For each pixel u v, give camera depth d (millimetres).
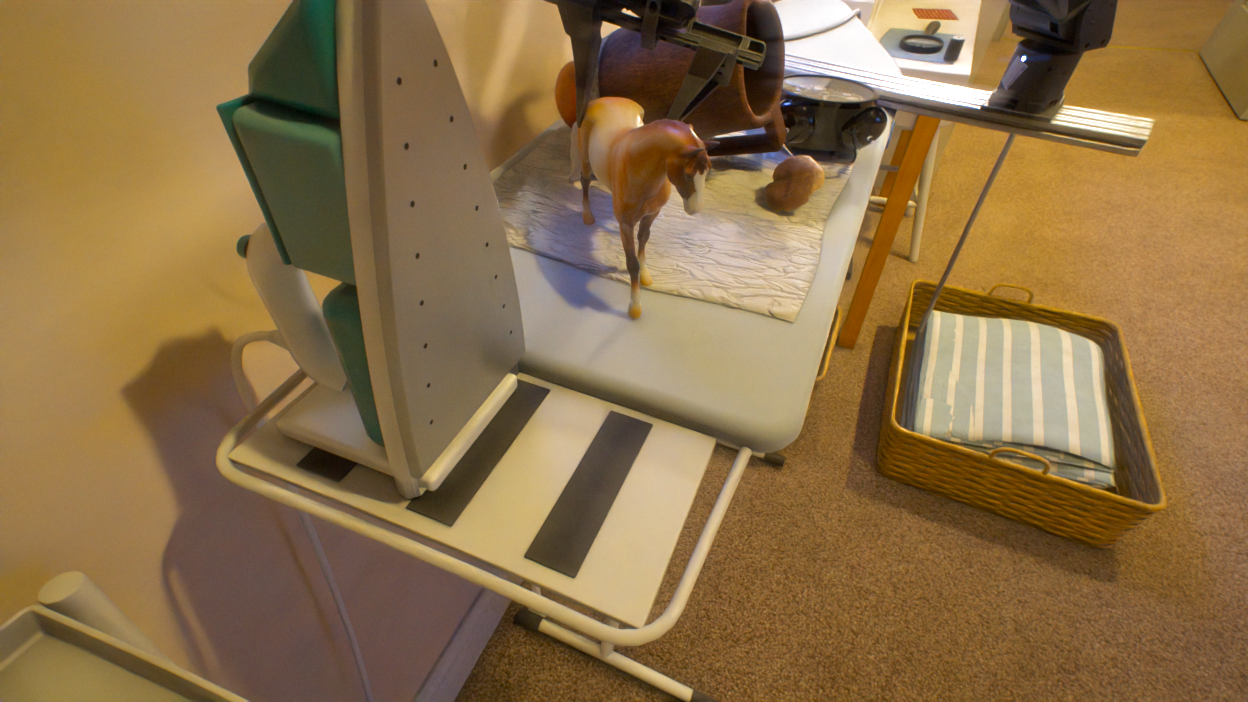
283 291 392
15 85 360
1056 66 718
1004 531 1388
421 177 287
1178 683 1191
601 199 635
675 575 1277
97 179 401
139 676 397
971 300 1757
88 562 467
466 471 402
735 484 403
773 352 472
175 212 445
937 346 1603
